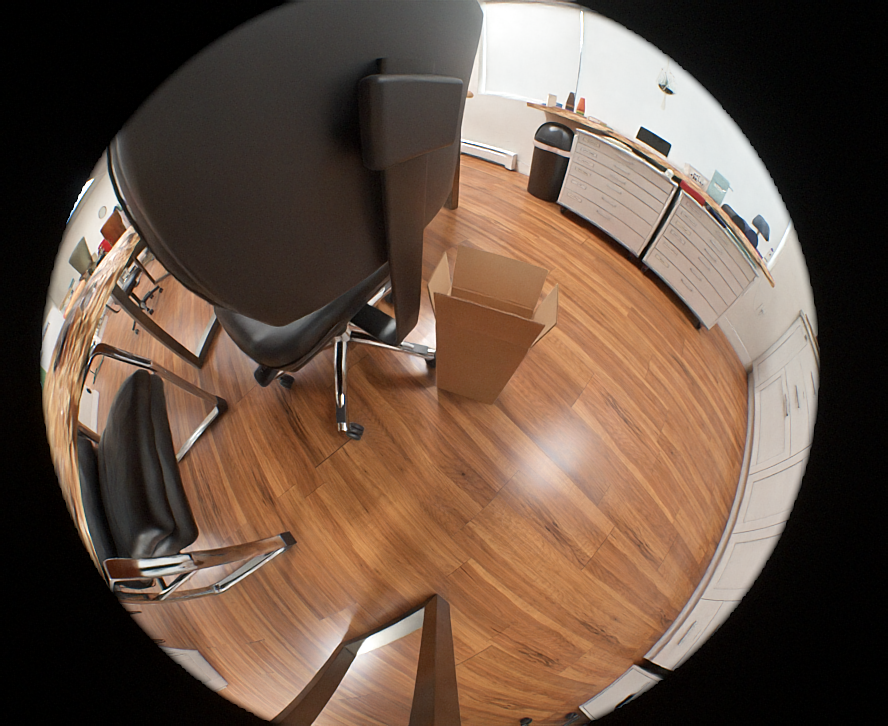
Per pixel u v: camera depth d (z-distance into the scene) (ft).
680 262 2.538
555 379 2.571
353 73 0.213
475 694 0.770
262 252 0.443
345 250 0.651
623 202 2.868
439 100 0.336
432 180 0.769
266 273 0.493
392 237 0.699
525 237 3.769
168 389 2.640
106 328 4.518
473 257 1.468
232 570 1.518
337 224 0.559
